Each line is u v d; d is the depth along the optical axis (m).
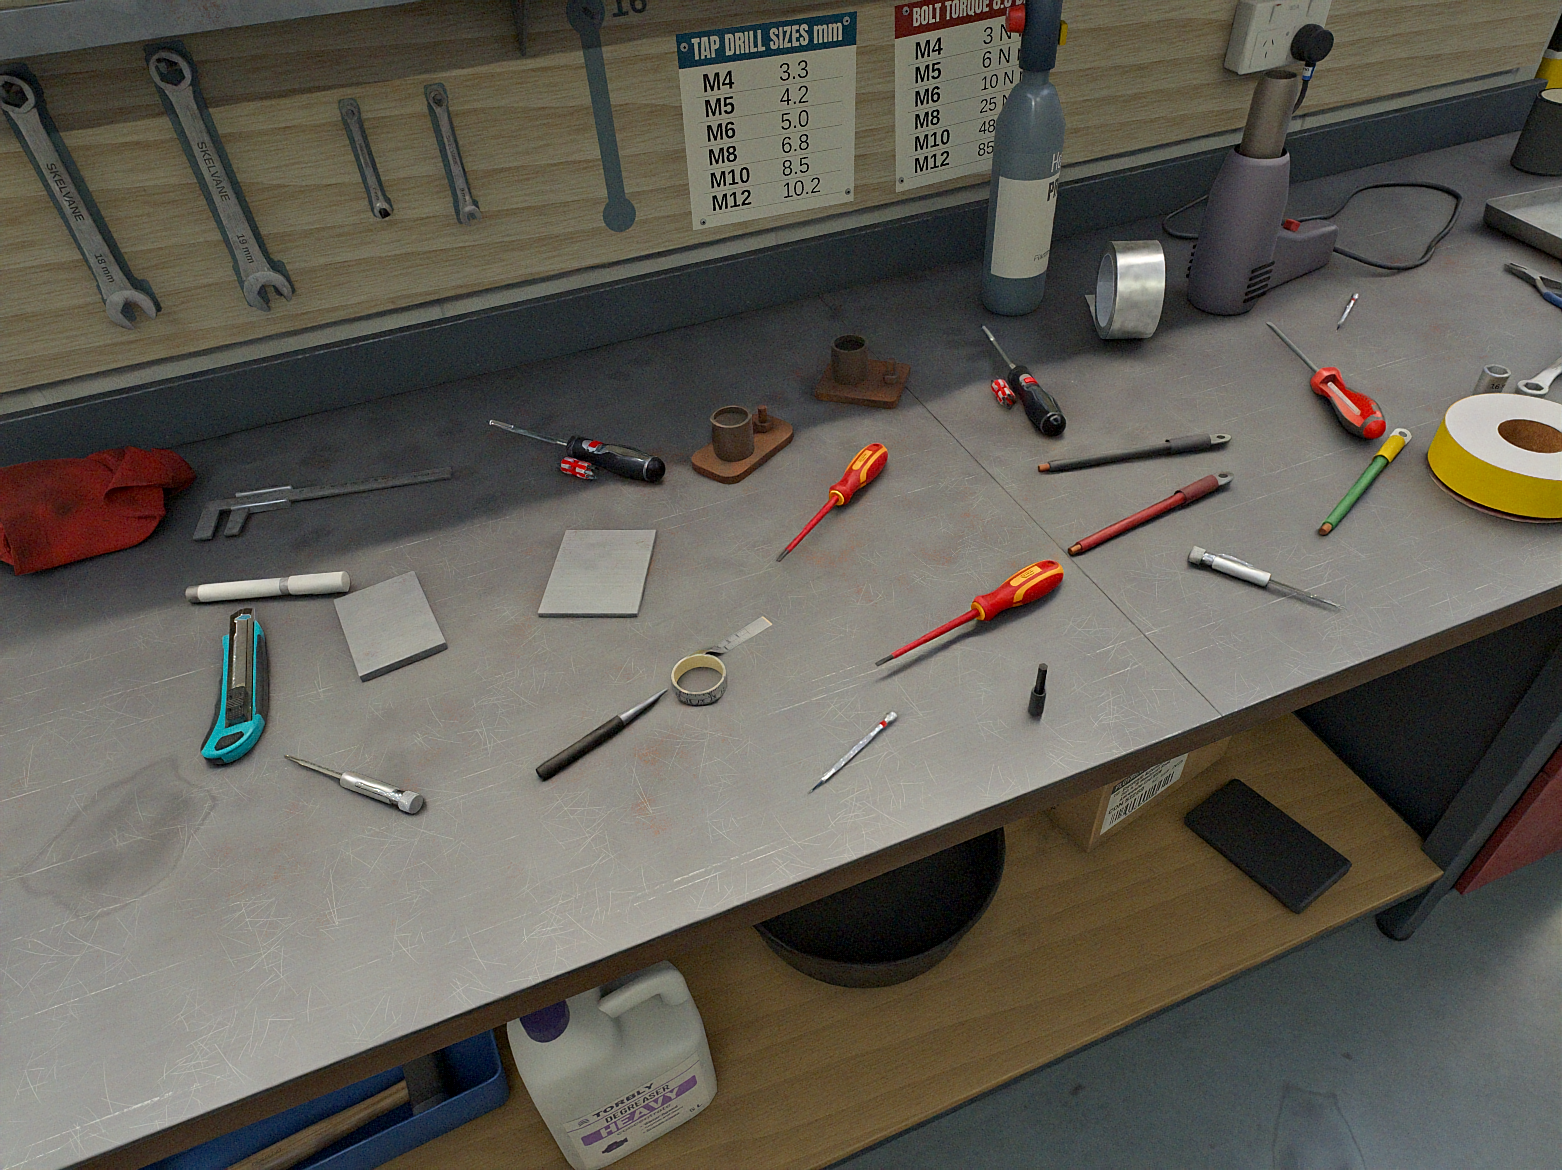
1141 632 0.790
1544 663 1.200
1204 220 1.120
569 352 1.167
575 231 1.078
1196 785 1.509
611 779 0.709
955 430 1.010
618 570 0.869
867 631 0.805
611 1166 1.161
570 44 0.964
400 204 0.995
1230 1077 1.384
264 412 1.076
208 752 0.728
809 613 0.824
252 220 0.954
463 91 0.954
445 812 0.695
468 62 0.941
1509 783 1.243
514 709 0.763
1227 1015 1.447
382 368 1.095
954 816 0.671
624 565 0.874
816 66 1.065
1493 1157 1.295
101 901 0.657
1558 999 1.439
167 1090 0.564
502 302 1.124
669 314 1.185
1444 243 1.263
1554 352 1.060
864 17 1.053
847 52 1.068
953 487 0.940
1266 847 1.401
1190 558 0.839
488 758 0.729
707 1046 1.143
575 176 1.042
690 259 1.177
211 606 0.869
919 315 1.194
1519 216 1.296
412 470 1.008
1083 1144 1.331
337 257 1.003
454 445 1.037
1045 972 1.306
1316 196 1.390
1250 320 1.144
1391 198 1.372
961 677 0.763
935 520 0.905
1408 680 1.399
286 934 0.632
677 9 0.980
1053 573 0.810
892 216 1.242
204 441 1.068
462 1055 1.262
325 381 1.080
